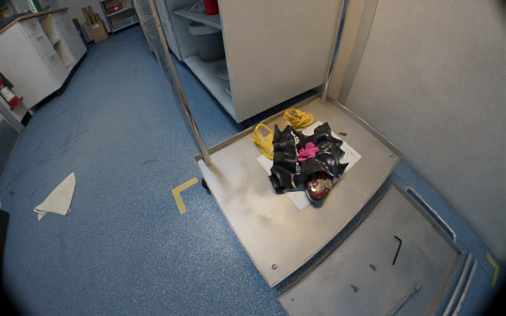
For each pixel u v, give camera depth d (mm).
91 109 1025
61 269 366
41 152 773
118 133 828
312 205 433
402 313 277
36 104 1244
